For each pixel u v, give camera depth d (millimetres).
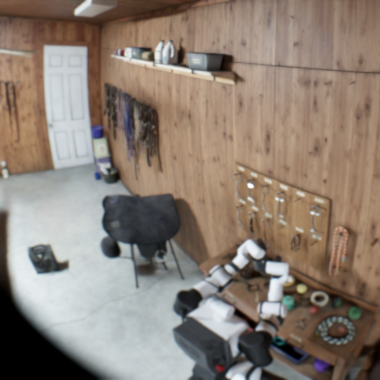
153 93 2704
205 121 2077
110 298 1381
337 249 1286
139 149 3054
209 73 1705
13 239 1387
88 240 2068
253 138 1746
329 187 1394
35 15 2858
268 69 1680
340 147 1370
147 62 2344
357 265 1251
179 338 582
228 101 1903
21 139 2874
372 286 1178
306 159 1492
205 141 2080
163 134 2564
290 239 1517
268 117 1670
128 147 3270
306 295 1297
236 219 1859
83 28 4089
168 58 2207
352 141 1332
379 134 1250
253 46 1765
